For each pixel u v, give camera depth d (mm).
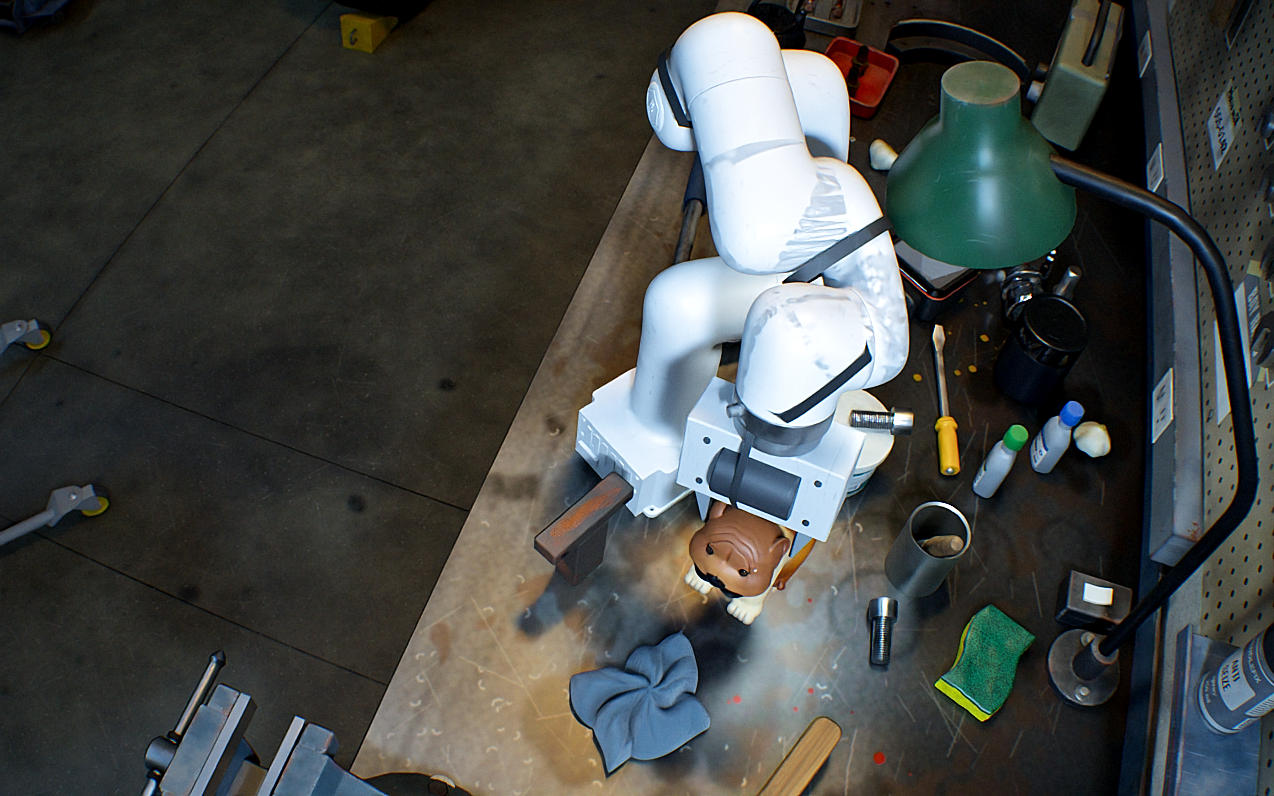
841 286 783
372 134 2789
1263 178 1043
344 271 2505
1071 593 1087
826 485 798
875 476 1199
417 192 2671
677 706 1003
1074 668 1055
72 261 2474
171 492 2131
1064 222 732
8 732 1797
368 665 1956
